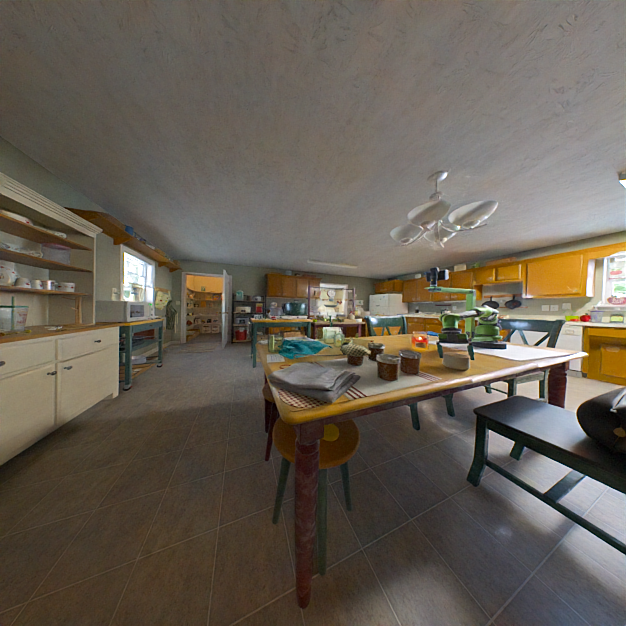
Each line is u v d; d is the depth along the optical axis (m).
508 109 0.904
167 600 0.470
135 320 1.743
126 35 0.677
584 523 0.545
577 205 1.698
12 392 0.816
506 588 0.499
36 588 0.486
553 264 2.495
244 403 1.449
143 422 1.192
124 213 1.970
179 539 0.593
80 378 1.160
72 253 1.408
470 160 1.212
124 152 1.191
